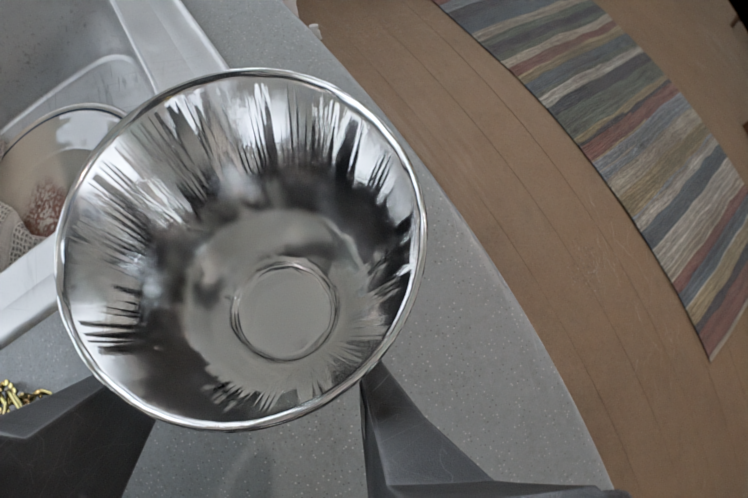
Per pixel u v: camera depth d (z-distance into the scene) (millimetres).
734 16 1263
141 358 103
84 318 94
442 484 59
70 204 96
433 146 1194
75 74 486
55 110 447
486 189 1147
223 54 225
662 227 1053
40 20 390
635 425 937
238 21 231
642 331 998
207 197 135
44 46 424
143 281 123
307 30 224
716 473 836
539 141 1168
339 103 97
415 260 85
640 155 1117
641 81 1185
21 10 362
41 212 434
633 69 1201
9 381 187
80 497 87
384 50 1296
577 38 1251
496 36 1272
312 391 89
